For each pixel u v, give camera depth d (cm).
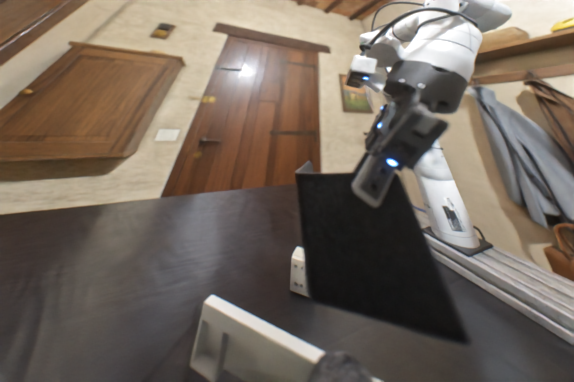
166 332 24.2
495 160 103.9
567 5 105.1
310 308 28.0
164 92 114.7
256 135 130.2
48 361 21.0
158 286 30.5
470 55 19.1
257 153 123.8
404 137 13.2
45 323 24.6
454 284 33.3
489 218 105.1
